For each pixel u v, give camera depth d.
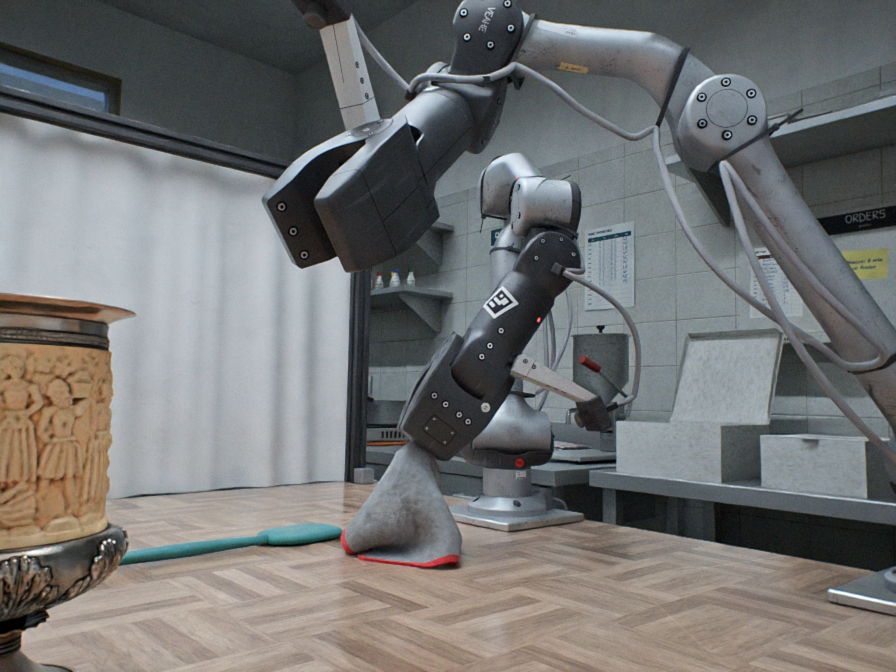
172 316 1.203
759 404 1.872
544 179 0.818
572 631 0.507
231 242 1.284
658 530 2.377
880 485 1.465
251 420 1.288
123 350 1.138
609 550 0.786
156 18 3.749
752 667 0.449
